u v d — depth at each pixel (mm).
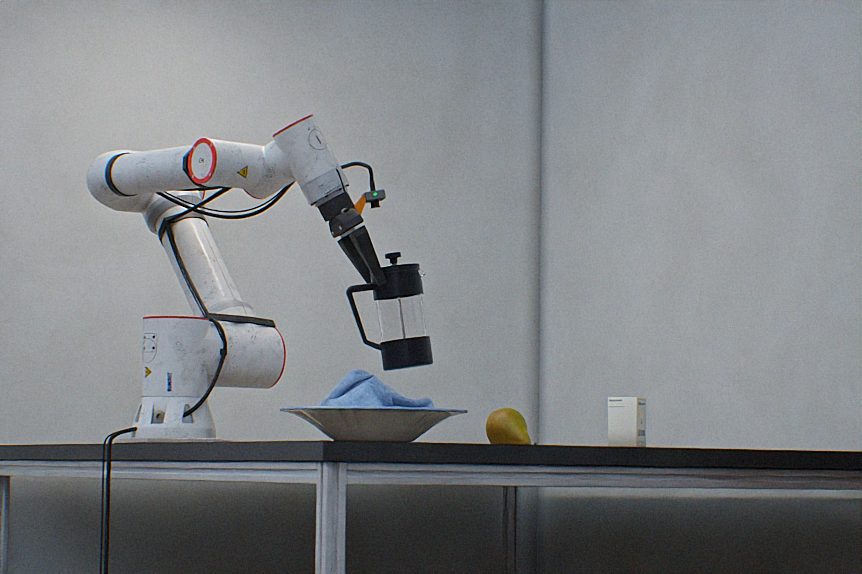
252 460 3303
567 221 5141
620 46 4968
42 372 4670
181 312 4822
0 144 4662
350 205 3766
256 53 4947
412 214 5099
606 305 4966
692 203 4675
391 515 5021
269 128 4949
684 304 4683
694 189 4671
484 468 3210
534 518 5191
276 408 4910
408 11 5131
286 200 4955
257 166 3786
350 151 5037
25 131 4689
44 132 4708
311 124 3755
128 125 4796
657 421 4754
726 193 4564
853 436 4148
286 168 3776
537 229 5249
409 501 5044
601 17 5049
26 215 4678
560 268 5159
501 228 5204
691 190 4681
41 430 4660
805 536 4265
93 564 4692
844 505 4162
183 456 3551
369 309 5031
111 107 4781
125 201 4079
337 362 4986
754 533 4416
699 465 3376
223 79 4906
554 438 5144
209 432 3815
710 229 4610
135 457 3749
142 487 4754
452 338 5124
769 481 3449
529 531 5183
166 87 4842
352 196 5032
